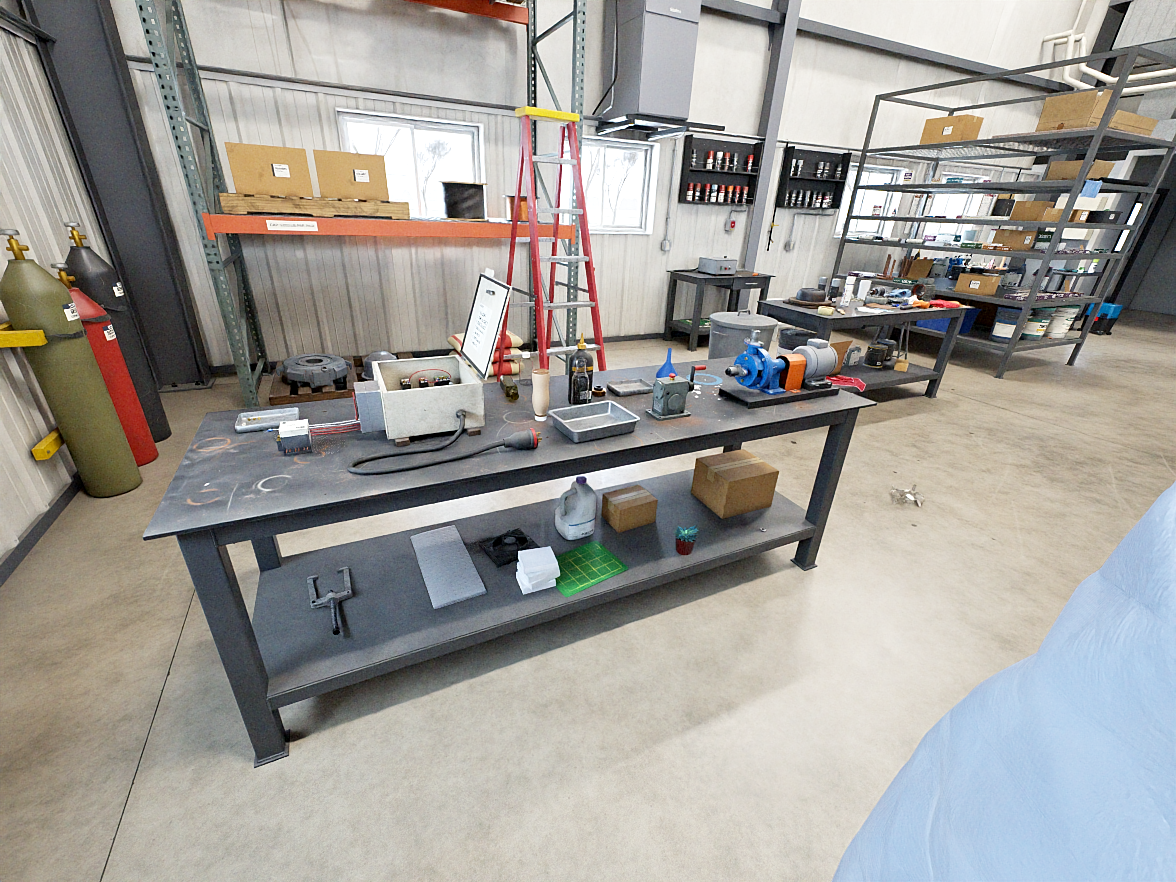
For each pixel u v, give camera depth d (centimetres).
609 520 225.6
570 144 345.3
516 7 439.3
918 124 727.2
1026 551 263.1
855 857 46.2
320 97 419.2
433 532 213.7
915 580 238.1
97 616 199.2
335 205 357.3
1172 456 380.5
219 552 121.5
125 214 374.9
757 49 580.0
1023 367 597.9
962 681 187.3
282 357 483.7
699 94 570.1
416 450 148.7
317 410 176.2
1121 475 348.1
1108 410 469.7
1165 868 22.7
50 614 199.4
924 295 461.4
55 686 171.3
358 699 170.4
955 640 205.3
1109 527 287.5
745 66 580.8
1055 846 27.1
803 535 229.7
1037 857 27.9
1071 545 269.7
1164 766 23.9
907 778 43.4
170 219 409.8
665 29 441.8
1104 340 755.5
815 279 743.6
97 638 189.6
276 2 397.4
